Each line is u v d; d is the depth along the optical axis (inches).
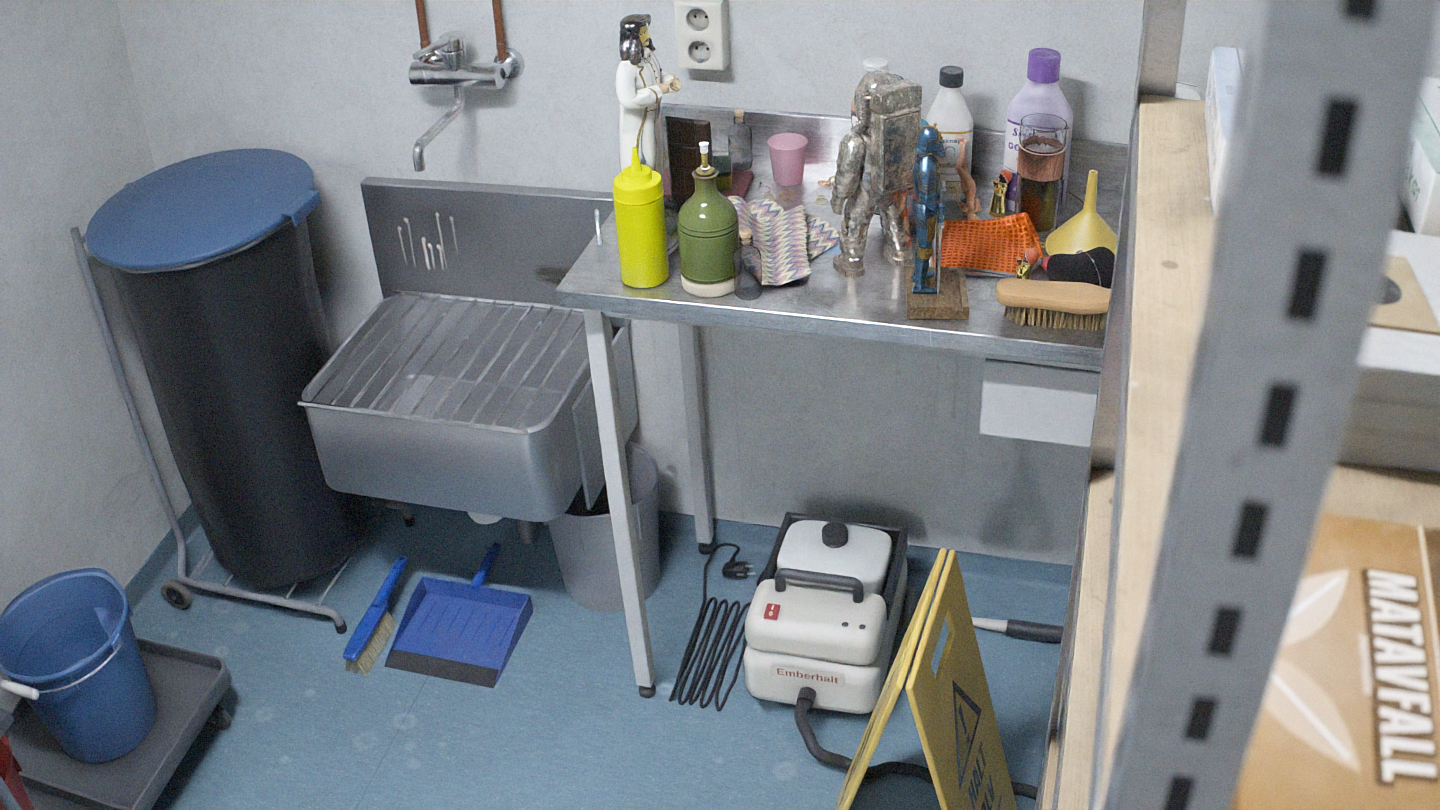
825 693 92.96
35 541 88.76
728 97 86.57
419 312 99.97
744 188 83.43
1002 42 80.93
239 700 94.98
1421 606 23.70
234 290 84.47
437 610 103.48
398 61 88.82
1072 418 75.64
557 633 102.12
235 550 97.55
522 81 88.31
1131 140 46.85
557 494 90.12
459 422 85.81
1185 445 14.03
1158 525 28.17
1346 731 21.33
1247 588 14.29
